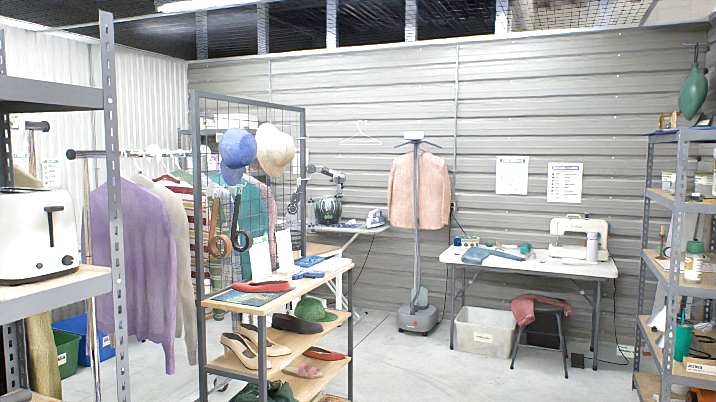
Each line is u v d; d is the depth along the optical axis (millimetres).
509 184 3988
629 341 3757
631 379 3272
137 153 2087
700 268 2229
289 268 2558
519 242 4005
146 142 4694
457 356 3625
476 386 3164
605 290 3790
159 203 1961
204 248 2208
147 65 4673
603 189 3728
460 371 3378
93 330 1930
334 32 4487
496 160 4016
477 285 4173
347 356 2762
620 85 3619
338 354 2716
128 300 2080
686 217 3136
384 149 4385
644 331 2801
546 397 3027
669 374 2254
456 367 3441
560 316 3540
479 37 3974
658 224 3609
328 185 4648
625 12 6054
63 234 1078
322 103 4579
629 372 3375
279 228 4898
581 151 3762
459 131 4110
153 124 4757
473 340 3653
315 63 4570
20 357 1348
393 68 4301
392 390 3106
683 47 3451
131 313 2092
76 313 4091
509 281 4065
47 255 1046
